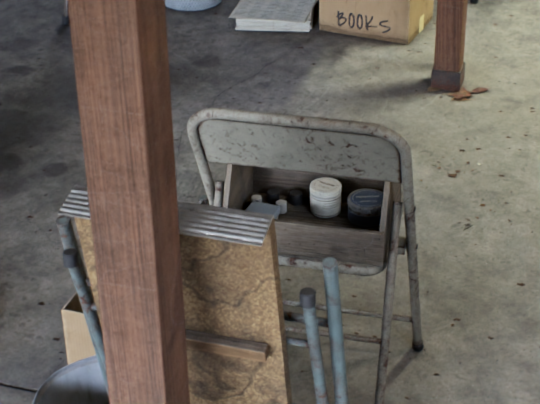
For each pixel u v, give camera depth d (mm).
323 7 4626
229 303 1783
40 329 3063
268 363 1848
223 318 1810
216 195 2532
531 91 4187
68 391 2526
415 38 4593
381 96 4173
